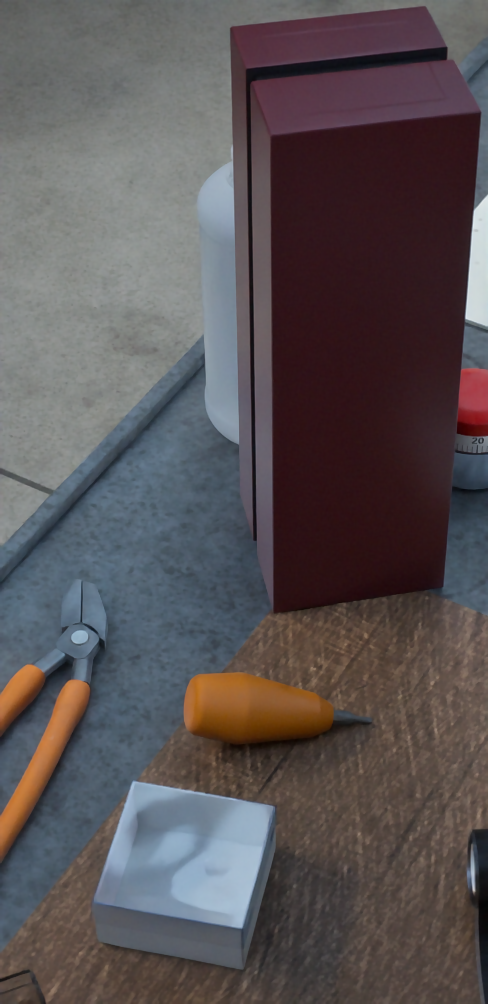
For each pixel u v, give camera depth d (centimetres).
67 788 112.0
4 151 299.2
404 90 99.8
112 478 130.4
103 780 112.3
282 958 103.5
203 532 126.6
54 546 125.9
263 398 112.1
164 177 293.4
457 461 127.1
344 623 120.6
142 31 323.9
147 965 103.4
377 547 118.8
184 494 129.2
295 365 107.6
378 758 113.0
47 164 296.5
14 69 316.2
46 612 121.8
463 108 98.5
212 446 132.5
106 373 261.1
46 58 318.4
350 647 119.2
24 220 286.3
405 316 106.7
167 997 102.0
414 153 99.3
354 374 108.9
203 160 296.5
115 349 264.7
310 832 109.4
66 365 262.4
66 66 316.5
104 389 258.8
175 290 273.7
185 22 325.8
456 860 107.8
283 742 114.0
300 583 119.7
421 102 99.0
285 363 107.3
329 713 113.1
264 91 99.9
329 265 103.2
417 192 101.0
